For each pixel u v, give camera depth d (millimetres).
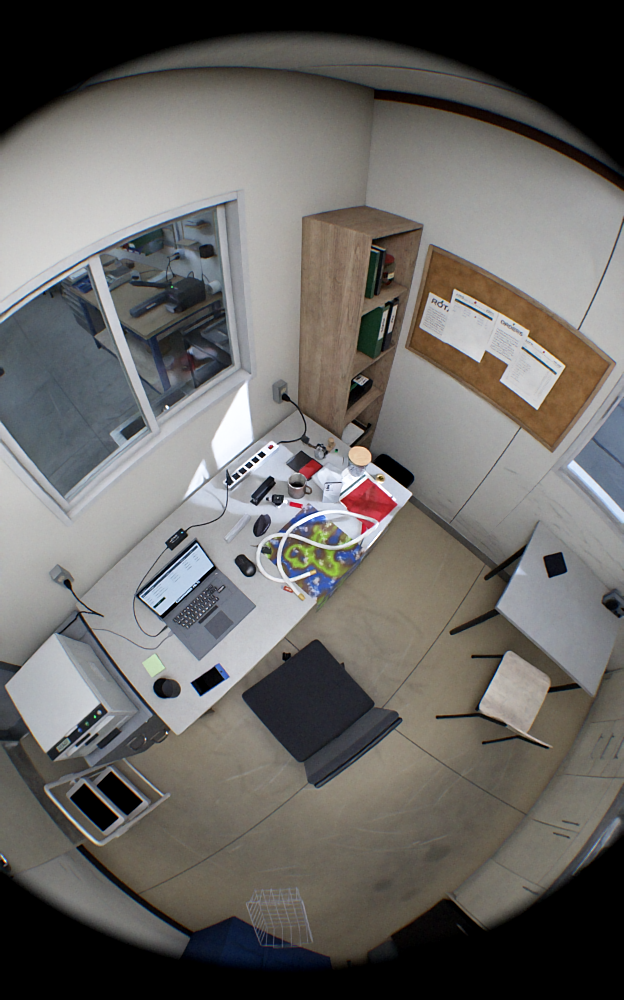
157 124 432
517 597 1465
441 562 2335
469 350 1385
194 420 1408
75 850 1102
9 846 596
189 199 709
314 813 1546
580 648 1302
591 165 349
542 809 1208
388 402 2061
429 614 2165
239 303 1201
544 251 805
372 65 307
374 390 2005
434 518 2457
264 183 819
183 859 1305
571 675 1247
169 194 654
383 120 744
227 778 1660
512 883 732
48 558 1173
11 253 453
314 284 1274
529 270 917
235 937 770
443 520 2392
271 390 1704
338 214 1071
